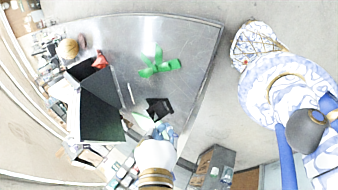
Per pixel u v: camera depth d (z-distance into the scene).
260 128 1.306
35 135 1.218
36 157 0.836
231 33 0.853
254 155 1.752
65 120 3.279
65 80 0.377
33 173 0.553
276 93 0.215
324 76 0.125
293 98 0.155
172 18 0.196
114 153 3.610
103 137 0.348
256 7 0.577
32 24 2.909
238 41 0.672
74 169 1.782
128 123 3.268
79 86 0.316
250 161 1.958
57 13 2.091
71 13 1.762
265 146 1.446
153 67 0.295
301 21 0.396
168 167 0.151
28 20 2.517
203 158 2.437
